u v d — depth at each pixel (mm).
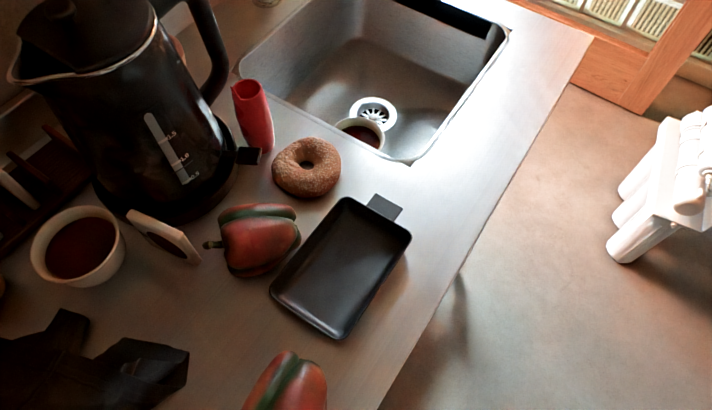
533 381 1317
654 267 1510
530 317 1414
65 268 455
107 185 485
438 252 523
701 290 1472
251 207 473
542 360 1348
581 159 1733
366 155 591
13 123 551
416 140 798
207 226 533
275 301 489
